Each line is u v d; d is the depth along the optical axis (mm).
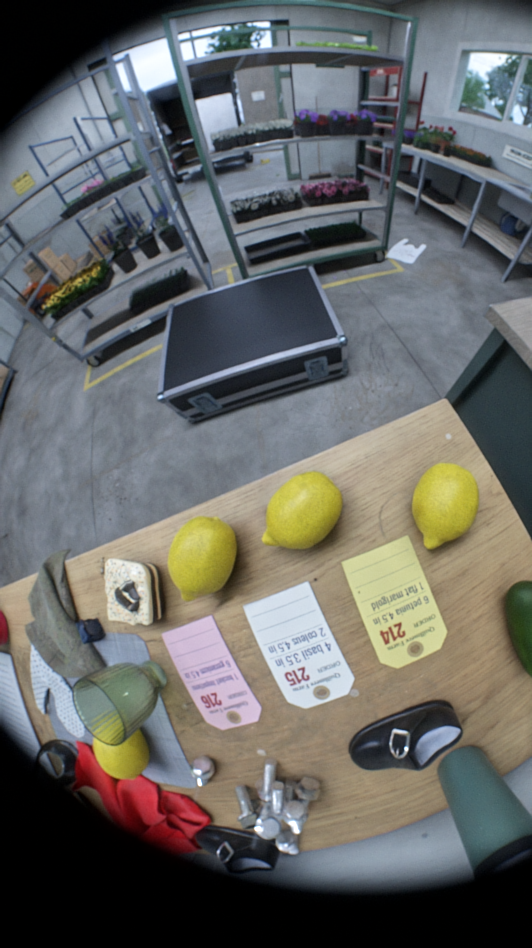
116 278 1063
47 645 129
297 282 1296
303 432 1245
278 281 1298
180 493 1073
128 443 1154
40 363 1385
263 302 1215
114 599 174
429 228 2350
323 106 2059
